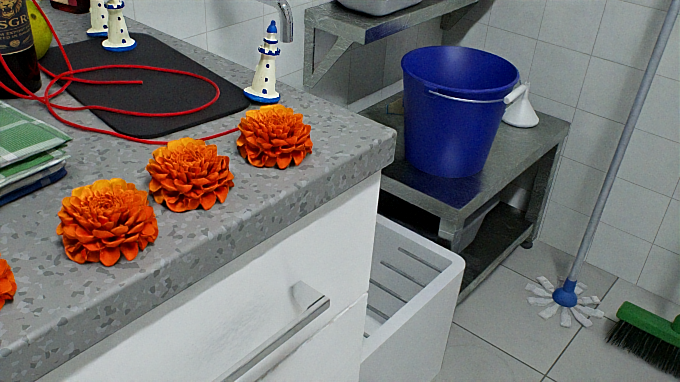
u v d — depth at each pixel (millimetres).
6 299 389
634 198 1733
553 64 1733
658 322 1546
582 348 1613
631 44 1583
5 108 523
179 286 448
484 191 1420
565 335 1648
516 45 1781
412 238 1425
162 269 428
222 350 542
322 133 589
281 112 553
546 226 1947
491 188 1446
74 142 549
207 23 1208
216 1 1204
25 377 374
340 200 595
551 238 1952
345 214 612
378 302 1575
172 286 442
